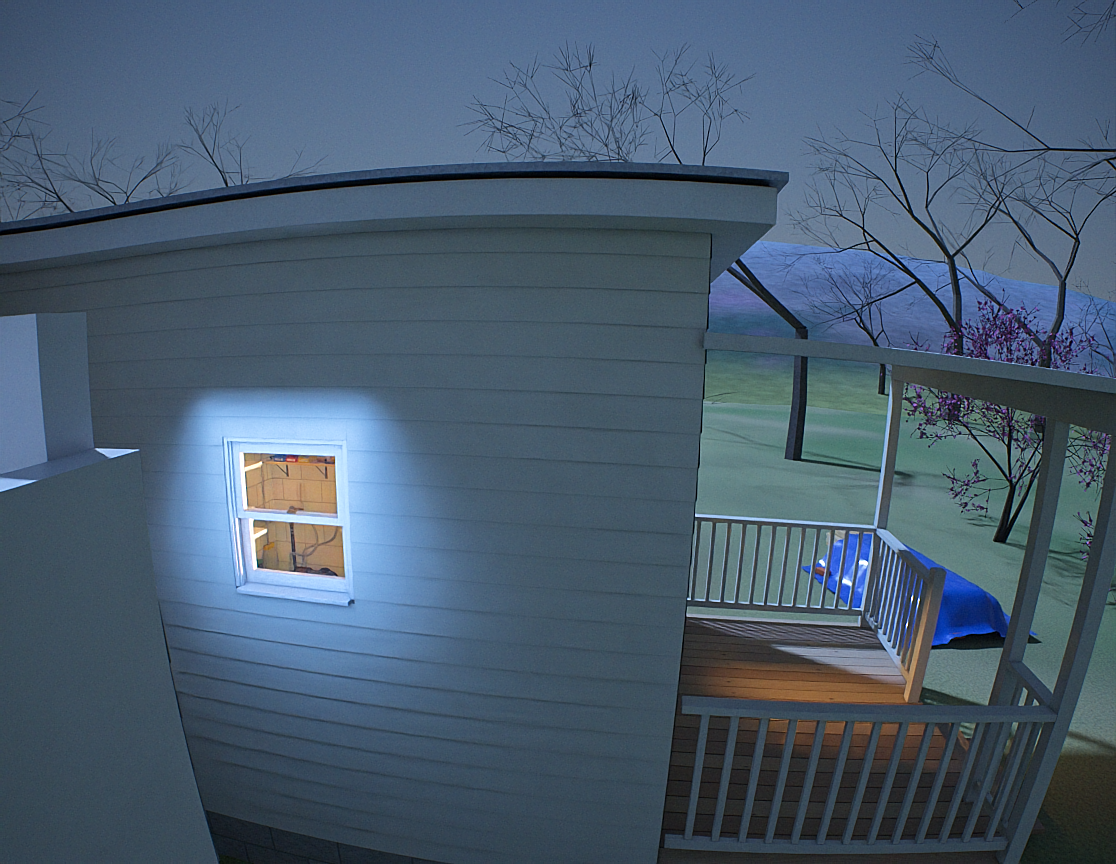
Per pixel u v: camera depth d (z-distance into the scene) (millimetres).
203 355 2668
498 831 3086
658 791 2925
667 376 2477
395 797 3117
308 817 3230
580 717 2871
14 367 945
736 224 2084
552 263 2422
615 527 2640
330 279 2527
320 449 2741
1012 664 3160
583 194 2068
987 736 3313
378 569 2809
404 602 2832
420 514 2724
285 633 2953
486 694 2901
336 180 2110
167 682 1183
